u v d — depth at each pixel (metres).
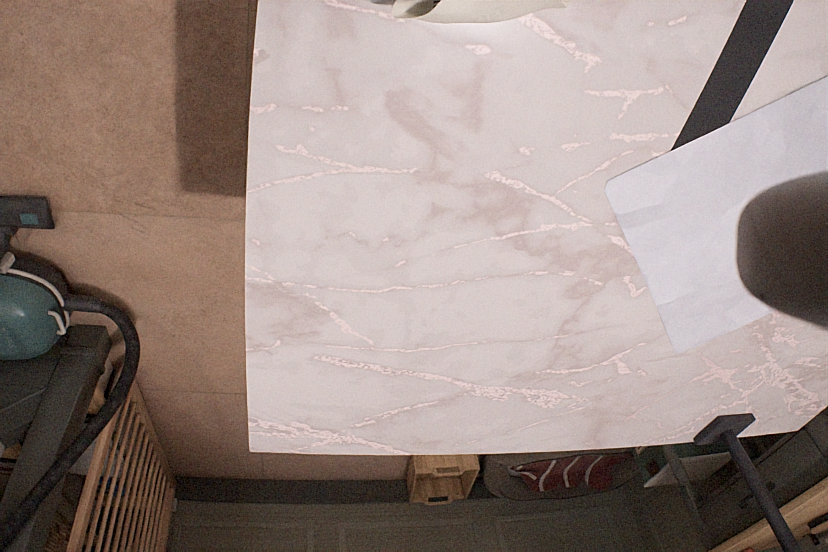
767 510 0.508
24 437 1.163
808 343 0.505
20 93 0.961
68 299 1.247
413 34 0.257
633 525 2.258
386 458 2.157
